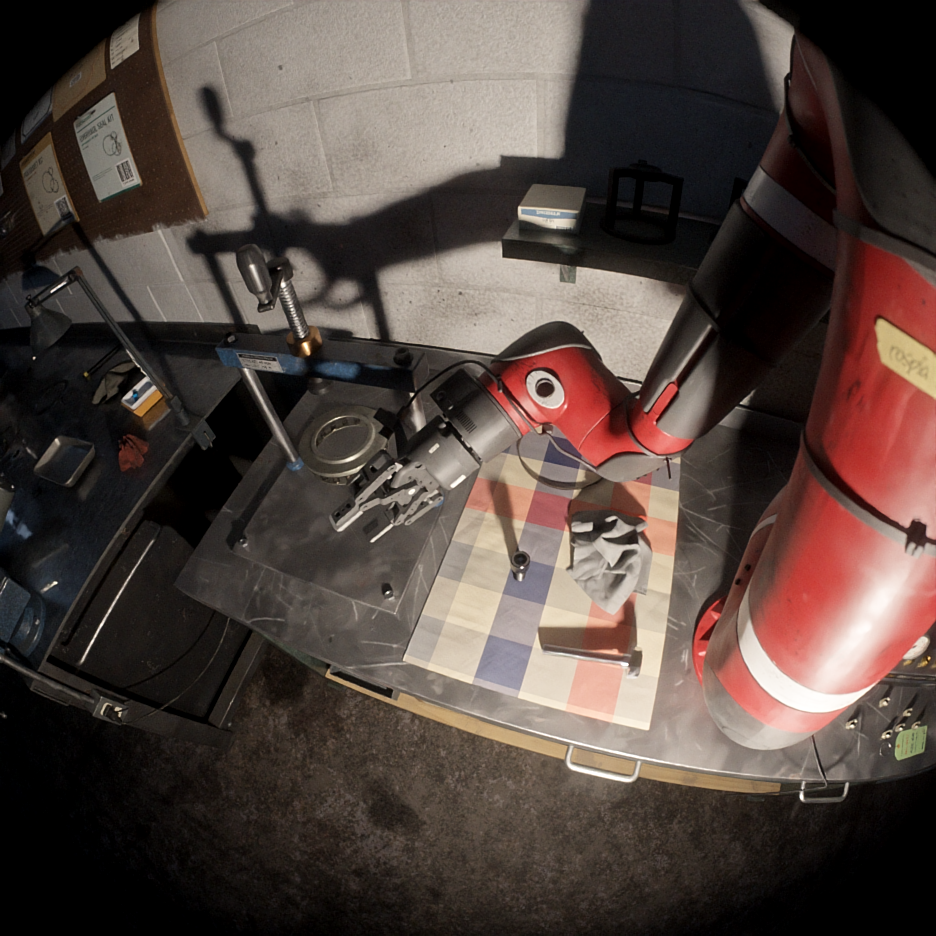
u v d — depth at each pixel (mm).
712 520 734
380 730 1365
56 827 1001
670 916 866
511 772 1250
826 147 133
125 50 439
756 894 826
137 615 1005
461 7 421
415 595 708
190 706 1235
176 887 970
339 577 725
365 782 1259
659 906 900
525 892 1003
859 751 442
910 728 424
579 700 582
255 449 1745
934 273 57
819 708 176
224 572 759
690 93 433
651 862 1005
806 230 178
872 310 85
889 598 113
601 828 1104
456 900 1003
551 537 747
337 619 692
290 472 875
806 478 142
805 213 172
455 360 1000
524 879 1031
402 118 606
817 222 170
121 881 924
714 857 967
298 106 618
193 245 964
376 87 569
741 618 227
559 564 716
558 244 531
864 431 103
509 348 467
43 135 636
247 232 891
